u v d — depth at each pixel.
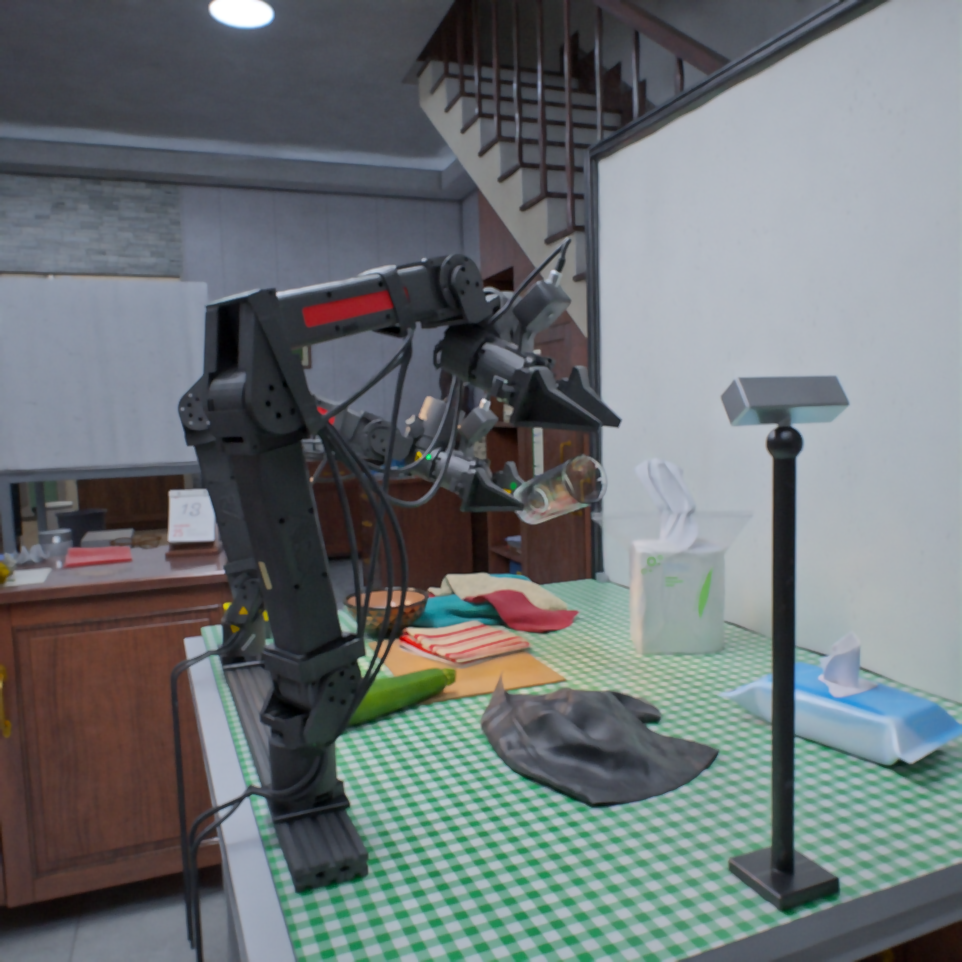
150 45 4.263
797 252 1.193
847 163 1.105
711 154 1.357
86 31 4.089
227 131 5.584
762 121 1.247
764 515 1.291
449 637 1.288
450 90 4.210
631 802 0.769
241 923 0.611
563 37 4.872
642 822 0.734
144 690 1.816
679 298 1.461
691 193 1.416
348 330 0.735
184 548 2.075
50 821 1.770
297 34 4.188
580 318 2.948
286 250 6.272
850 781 0.801
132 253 5.899
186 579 1.805
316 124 5.500
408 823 0.744
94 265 5.820
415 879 0.655
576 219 3.207
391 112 5.320
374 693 0.982
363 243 6.472
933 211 0.990
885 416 1.075
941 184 0.978
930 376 1.006
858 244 1.098
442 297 0.813
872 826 0.715
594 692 0.956
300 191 6.275
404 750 0.905
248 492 0.701
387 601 0.726
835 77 1.112
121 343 4.135
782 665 0.613
